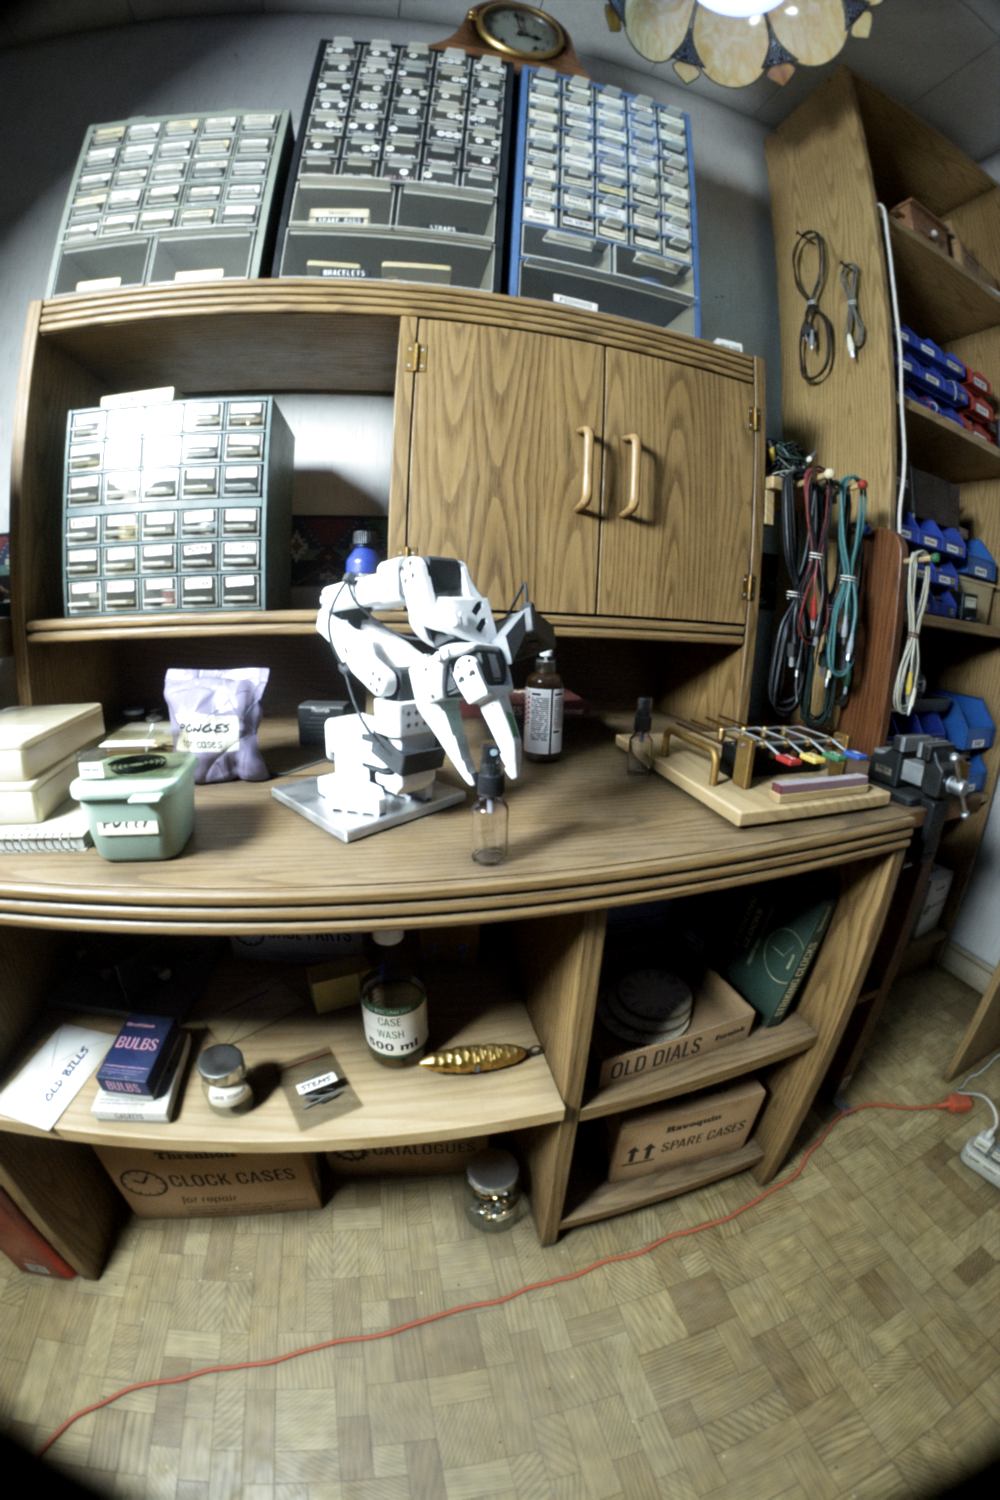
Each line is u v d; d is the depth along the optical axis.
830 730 0.871
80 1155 0.455
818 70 0.624
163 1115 0.378
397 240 0.554
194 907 0.321
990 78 0.463
